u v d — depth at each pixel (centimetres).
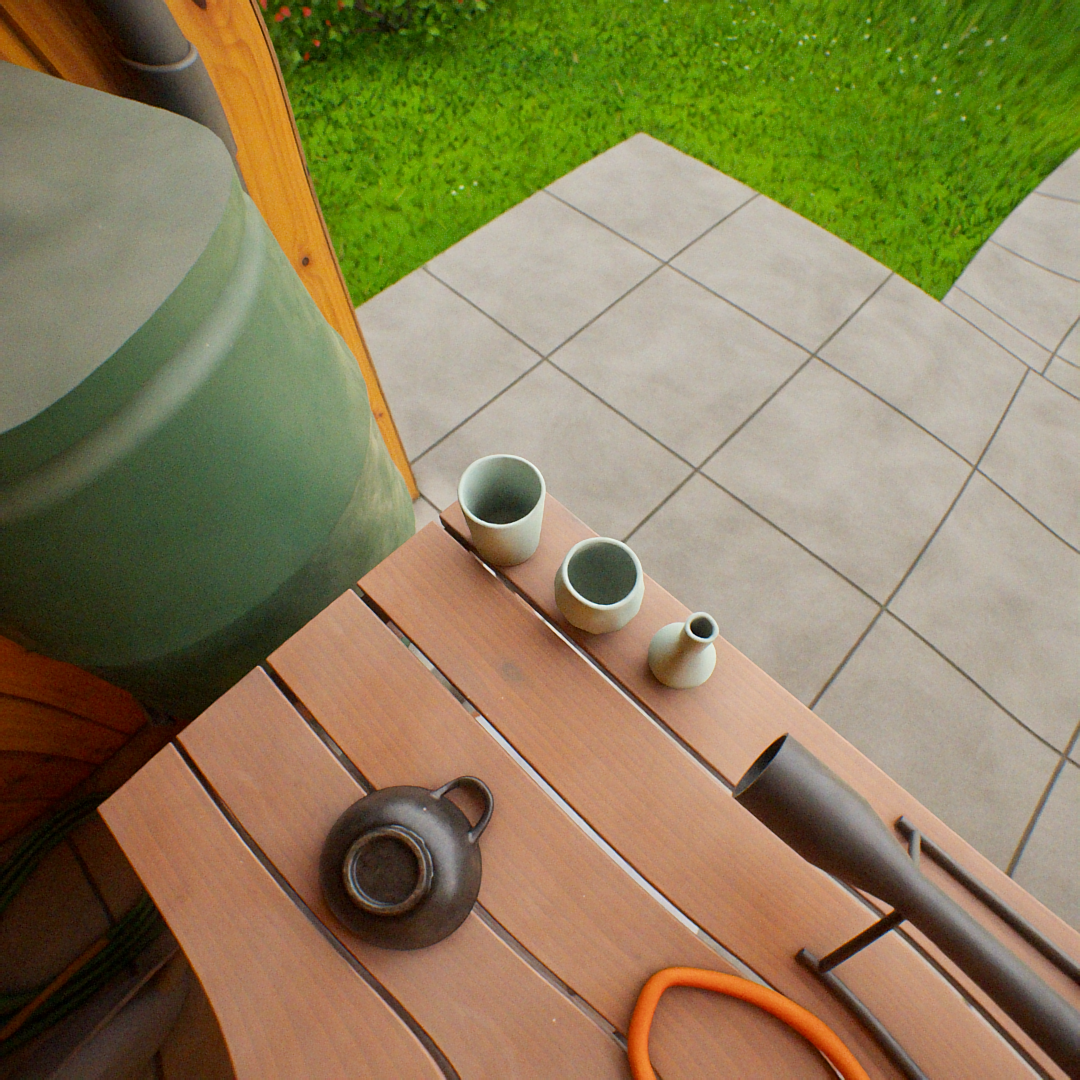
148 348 38.4
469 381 191.4
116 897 124.2
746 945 45.1
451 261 216.1
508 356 196.1
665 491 173.0
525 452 179.2
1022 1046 43.0
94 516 41.6
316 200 95.6
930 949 44.5
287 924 45.7
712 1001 43.1
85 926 122.2
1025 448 180.5
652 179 238.2
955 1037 42.7
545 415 185.4
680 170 241.4
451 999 43.4
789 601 157.9
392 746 52.7
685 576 161.1
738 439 181.2
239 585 55.3
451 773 51.7
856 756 52.0
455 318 203.6
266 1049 41.9
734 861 48.4
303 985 43.5
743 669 55.7
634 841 49.3
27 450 35.3
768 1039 41.9
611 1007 43.1
